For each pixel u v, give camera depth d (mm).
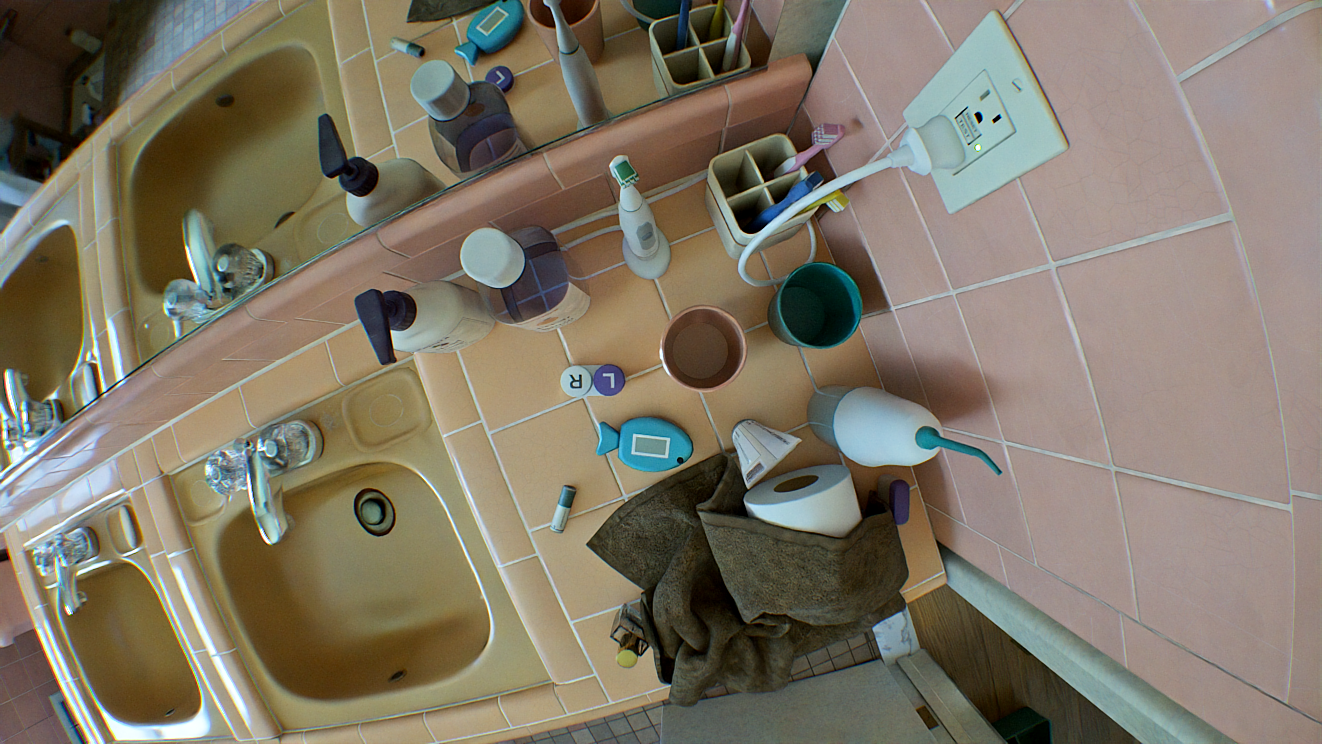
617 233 560
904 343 461
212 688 539
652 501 531
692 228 560
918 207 348
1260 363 129
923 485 534
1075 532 279
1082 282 217
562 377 539
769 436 441
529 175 412
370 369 559
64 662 536
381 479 720
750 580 468
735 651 532
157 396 449
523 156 391
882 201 397
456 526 564
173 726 550
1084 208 199
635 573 543
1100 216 191
